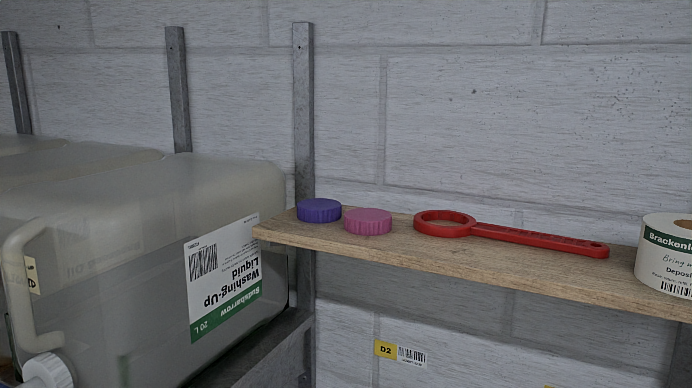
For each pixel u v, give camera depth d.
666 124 0.630
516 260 0.608
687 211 0.641
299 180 0.875
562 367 0.760
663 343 0.690
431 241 0.670
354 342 0.926
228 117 0.939
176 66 0.942
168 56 0.945
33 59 1.154
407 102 0.775
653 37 0.616
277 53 0.864
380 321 0.890
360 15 0.778
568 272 0.574
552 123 0.689
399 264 0.629
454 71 0.733
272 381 0.853
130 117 1.056
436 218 0.761
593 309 0.721
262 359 0.778
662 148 0.638
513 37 0.686
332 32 0.805
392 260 0.632
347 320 0.922
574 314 0.735
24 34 1.150
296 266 0.921
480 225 0.707
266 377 0.833
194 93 0.963
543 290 0.555
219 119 0.949
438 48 0.738
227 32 0.897
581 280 0.553
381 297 0.878
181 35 0.933
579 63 0.658
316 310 0.949
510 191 0.735
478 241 0.672
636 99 0.639
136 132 1.058
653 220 0.553
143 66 1.006
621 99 0.646
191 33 0.934
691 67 0.606
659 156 0.641
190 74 0.956
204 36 0.922
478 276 0.585
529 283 0.560
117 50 1.033
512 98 0.705
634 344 0.707
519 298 0.766
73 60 1.095
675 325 0.678
